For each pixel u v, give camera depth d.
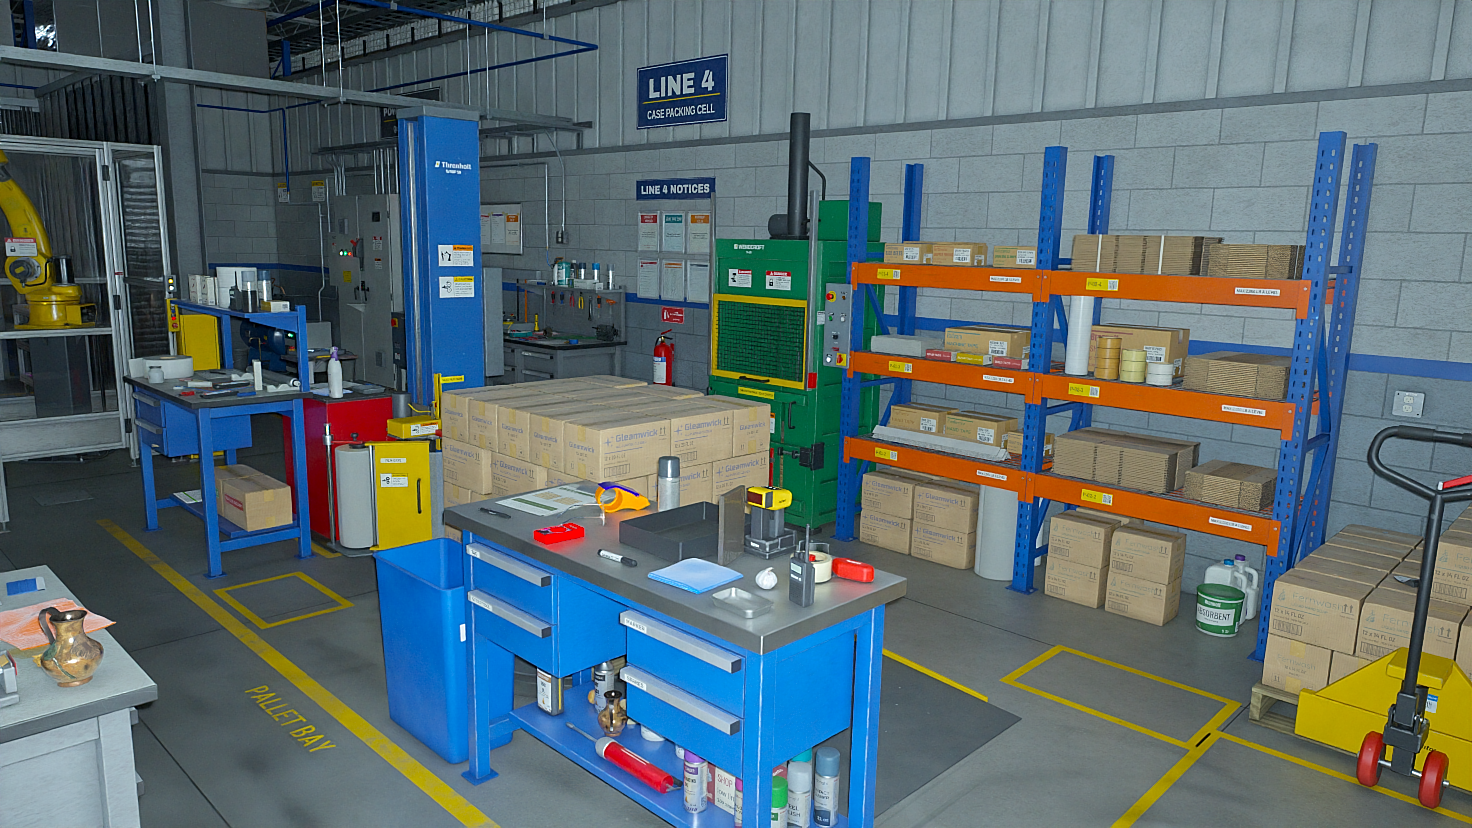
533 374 7.708
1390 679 3.251
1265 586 4.129
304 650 4.061
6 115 10.549
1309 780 3.237
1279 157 4.473
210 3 12.153
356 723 3.467
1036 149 5.291
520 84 8.622
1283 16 4.402
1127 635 4.417
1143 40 4.865
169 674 3.815
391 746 3.317
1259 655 4.177
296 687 3.730
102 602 4.528
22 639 1.964
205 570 4.982
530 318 8.865
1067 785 3.173
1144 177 4.906
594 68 7.842
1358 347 4.337
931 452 5.269
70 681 1.765
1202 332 4.794
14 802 1.734
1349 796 3.147
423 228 4.901
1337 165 3.776
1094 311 5.056
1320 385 4.227
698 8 6.957
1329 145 3.787
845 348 5.549
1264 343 4.603
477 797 3.030
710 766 2.665
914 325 5.927
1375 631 3.350
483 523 2.836
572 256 8.318
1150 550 4.524
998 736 3.480
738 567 2.504
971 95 5.560
